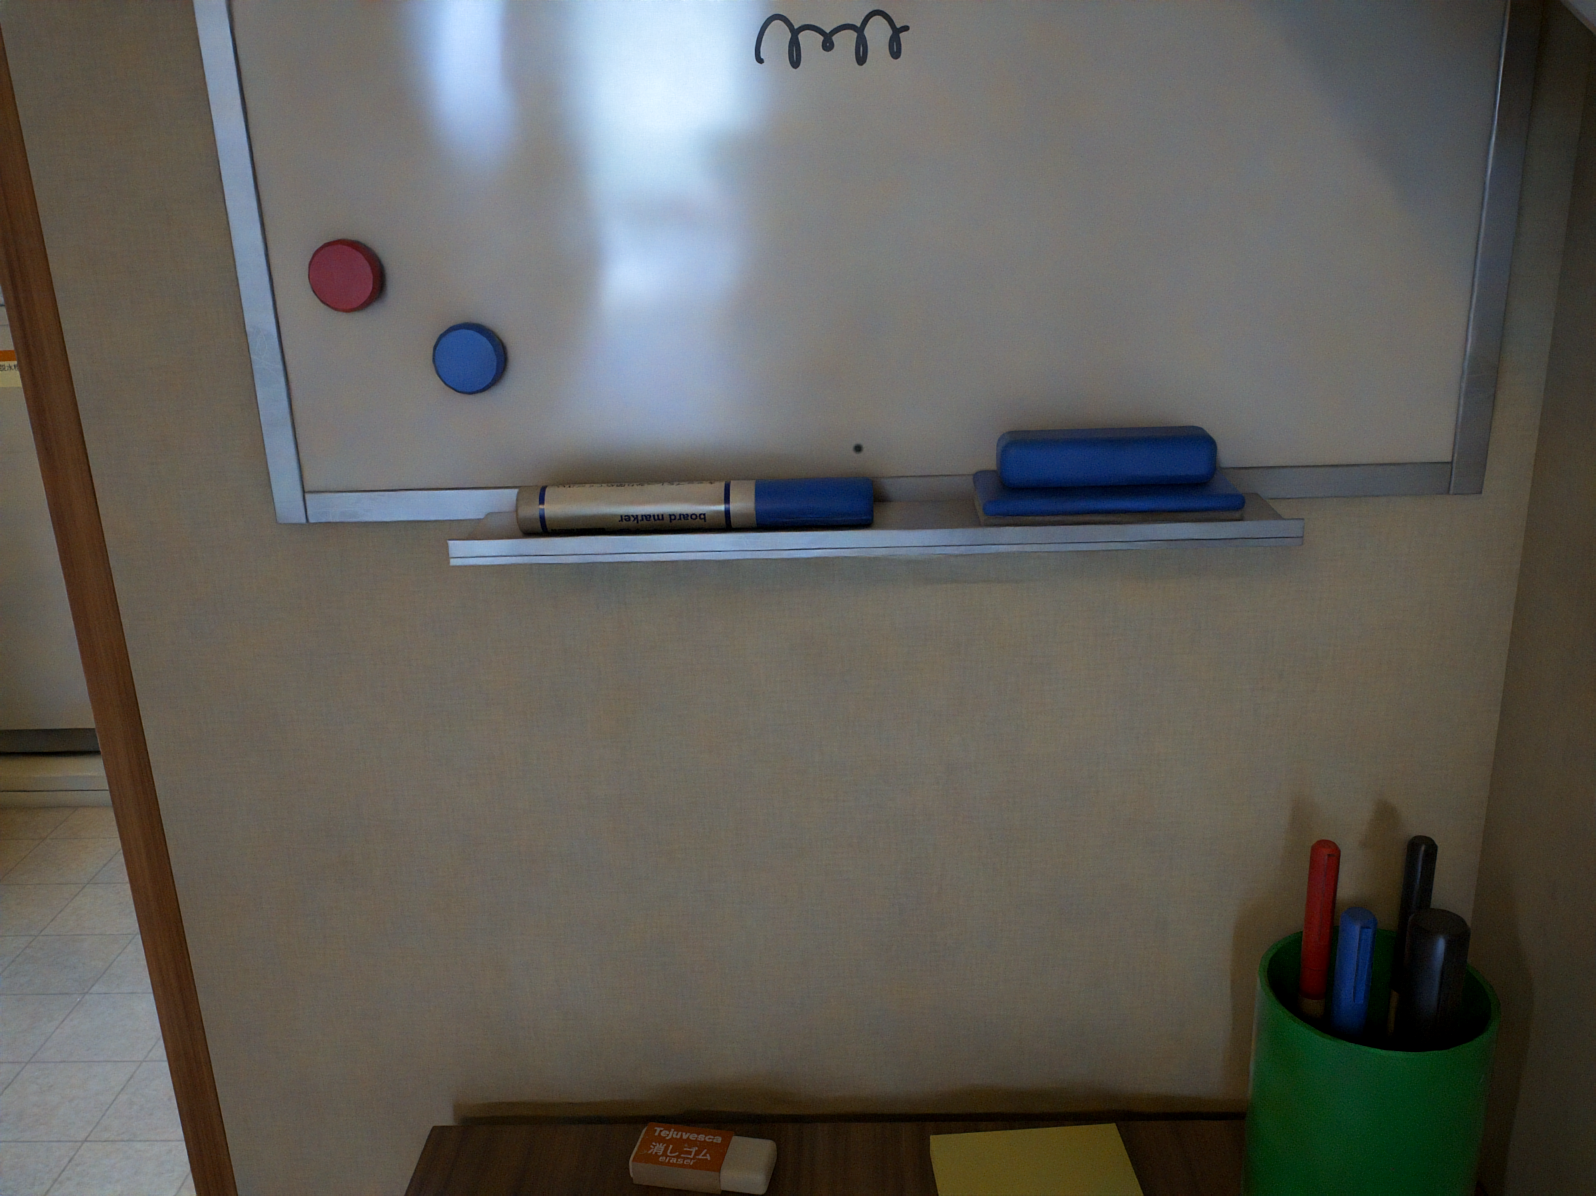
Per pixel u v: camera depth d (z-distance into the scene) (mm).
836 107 497
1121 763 582
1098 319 518
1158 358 522
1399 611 557
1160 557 553
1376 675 566
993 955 614
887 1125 616
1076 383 526
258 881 614
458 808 600
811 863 602
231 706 588
